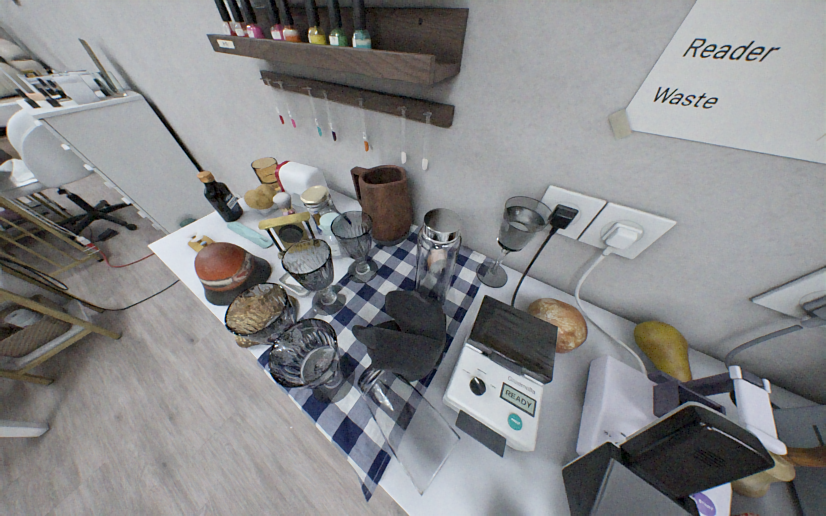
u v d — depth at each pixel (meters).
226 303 0.463
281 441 0.924
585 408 0.336
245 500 0.814
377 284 0.502
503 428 0.283
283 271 0.528
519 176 0.399
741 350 0.349
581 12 0.251
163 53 0.846
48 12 1.311
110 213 1.935
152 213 1.435
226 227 0.633
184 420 0.971
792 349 0.334
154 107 1.308
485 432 0.299
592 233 0.382
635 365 0.390
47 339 1.030
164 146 1.357
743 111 0.232
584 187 0.354
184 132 1.286
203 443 0.920
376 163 0.578
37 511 0.797
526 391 0.310
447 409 0.348
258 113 0.740
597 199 0.349
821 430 0.287
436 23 0.320
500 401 0.302
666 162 0.287
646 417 0.297
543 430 0.331
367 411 0.345
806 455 0.244
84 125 1.101
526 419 0.289
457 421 0.307
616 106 0.281
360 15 0.321
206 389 1.049
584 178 0.347
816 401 0.359
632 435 0.249
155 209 1.439
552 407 0.350
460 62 0.340
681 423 0.210
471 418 0.310
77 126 1.086
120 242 1.699
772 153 0.238
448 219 0.319
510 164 0.395
